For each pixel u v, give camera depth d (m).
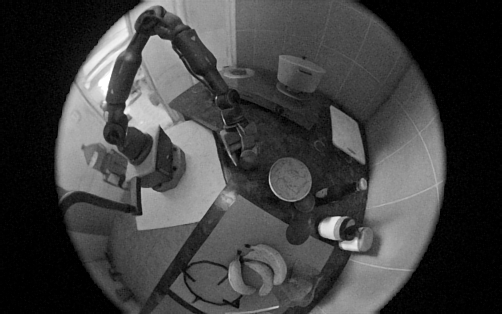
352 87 0.425
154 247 0.777
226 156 1.087
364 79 0.310
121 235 0.690
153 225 0.321
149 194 0.376
